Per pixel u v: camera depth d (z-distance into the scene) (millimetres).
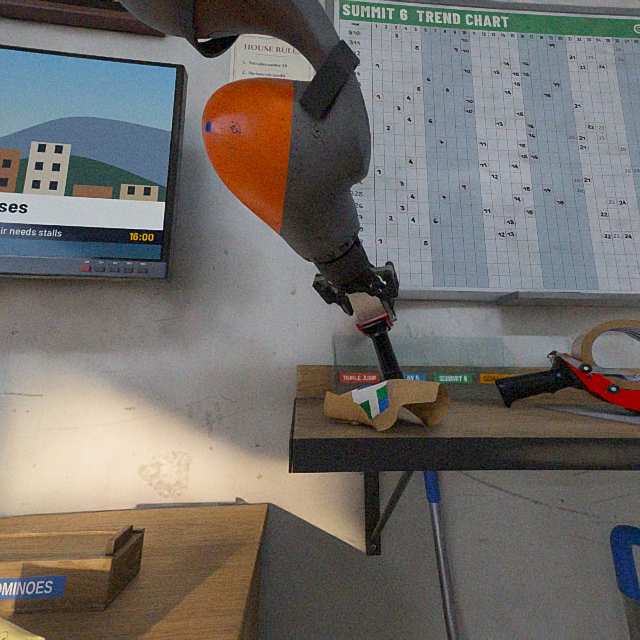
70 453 583
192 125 720
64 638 307
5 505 562
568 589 611
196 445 602
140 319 635
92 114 561
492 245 708
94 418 597
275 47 772
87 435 591
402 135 740
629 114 799
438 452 286
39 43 724
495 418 400
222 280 662
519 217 726
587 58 820
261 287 666
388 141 735
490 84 784
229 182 298
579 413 440
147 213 538
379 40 781
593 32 835
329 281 439
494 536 616
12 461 575
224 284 661
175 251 665
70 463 581
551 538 624
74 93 565
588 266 717
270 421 620
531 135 768
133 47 742
